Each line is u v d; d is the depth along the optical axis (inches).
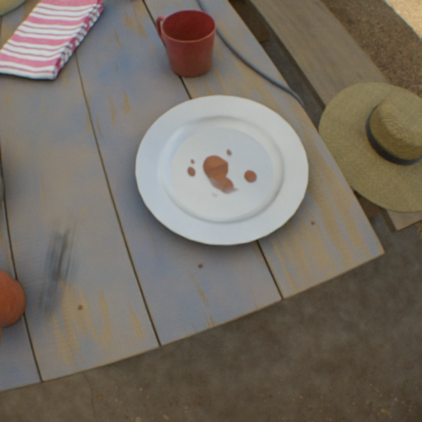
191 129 20.96
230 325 44.49
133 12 26.09
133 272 18.01
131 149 20.86
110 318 17.02
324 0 71.53
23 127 21.63
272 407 40.30
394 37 67.42
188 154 20.55
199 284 17.78
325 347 43.22
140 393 40.95
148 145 19.87
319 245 18.57
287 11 43.31
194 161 20.37
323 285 46.49
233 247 18.54
